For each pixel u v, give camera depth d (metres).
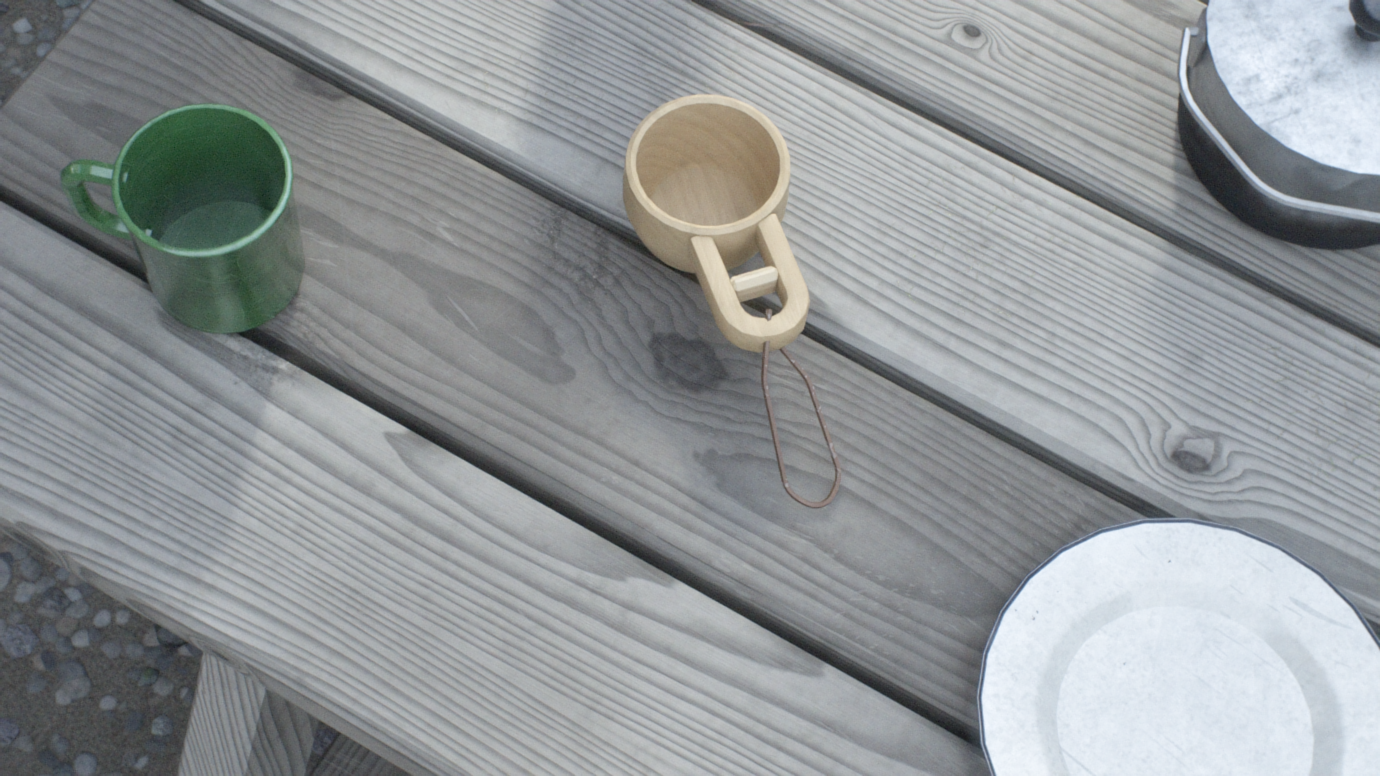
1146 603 1.107
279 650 1.085
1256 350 1.178
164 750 1.821
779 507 1.128
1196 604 1.109
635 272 1.182
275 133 1.104
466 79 1.228
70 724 1.827
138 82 1.219
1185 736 1.081
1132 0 1.270
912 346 1.170
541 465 1.132
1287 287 1.201
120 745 1.821
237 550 1.106
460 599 1.100
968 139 1.245
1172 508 1.140
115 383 1.142
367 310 1.165
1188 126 1.210
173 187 1.155
